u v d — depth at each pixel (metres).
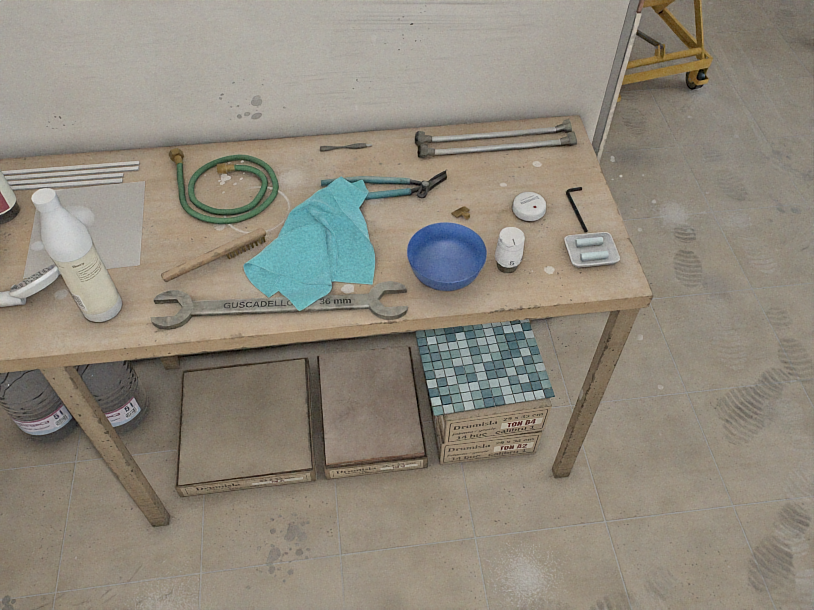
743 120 2.832
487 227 1.425
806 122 2.828
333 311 1.301
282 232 1.398
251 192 1.474
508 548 1.841
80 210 1.437
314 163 1.527
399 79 1.508
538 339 2.217
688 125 2.812
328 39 1.416
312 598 1.764
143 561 1.812
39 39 1.343
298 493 1.919
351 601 1.761
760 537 1.866
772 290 2.339
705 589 1.788
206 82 1.456
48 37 1.342
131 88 1.445
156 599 1.758
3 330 1.269
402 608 1.753
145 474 1.946
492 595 1.773
